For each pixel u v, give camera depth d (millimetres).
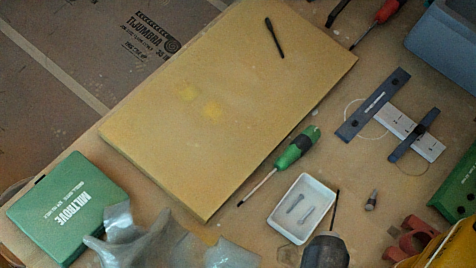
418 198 633
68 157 579
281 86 654
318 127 658
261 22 688
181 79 647
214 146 617
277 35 682
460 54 657
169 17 1782
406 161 650
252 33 680
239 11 692
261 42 676
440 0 635
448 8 632
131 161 614
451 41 652
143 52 1722
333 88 681
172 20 1778
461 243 359
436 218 625
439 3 633
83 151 622
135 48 1726
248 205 613
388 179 639
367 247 605
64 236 546
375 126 665
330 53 678
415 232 584
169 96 637
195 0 1816
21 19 1733
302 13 722
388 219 620
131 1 1794
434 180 643
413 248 576
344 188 630
